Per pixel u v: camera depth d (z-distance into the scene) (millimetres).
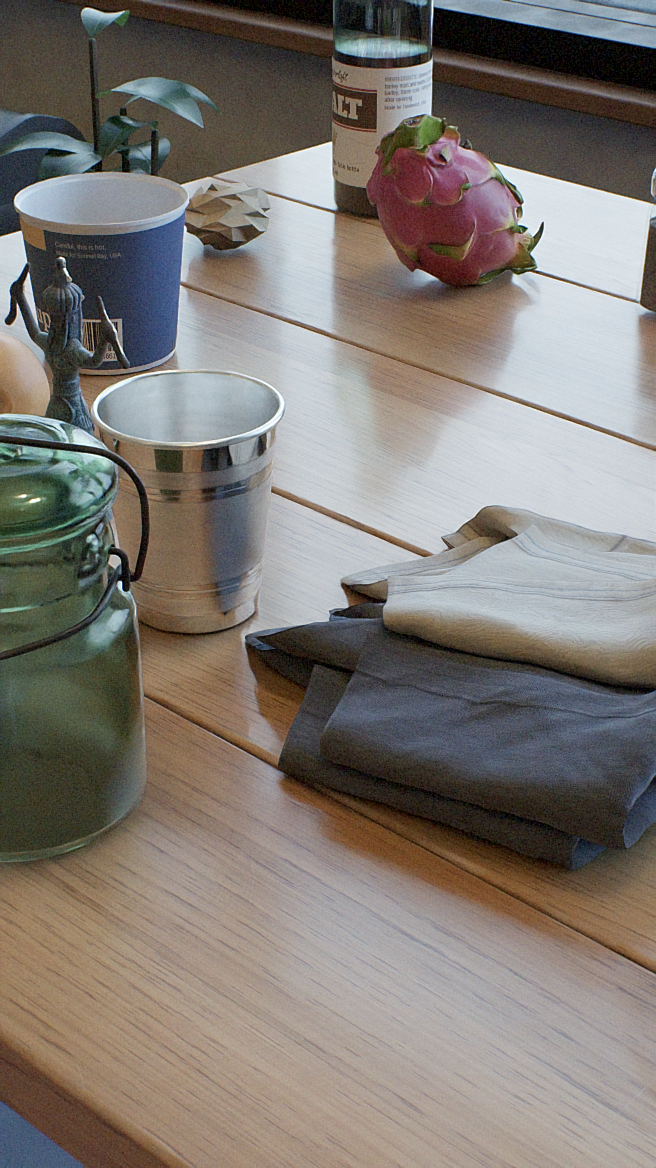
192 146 2544
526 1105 562
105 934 631
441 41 2208
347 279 1171
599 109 2046
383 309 1127
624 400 1011
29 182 2461
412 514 896
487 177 1119
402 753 677
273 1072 575
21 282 864
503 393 1020
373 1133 553
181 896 648
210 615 794
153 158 2191
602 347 1076
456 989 607
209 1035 589
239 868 661
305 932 632
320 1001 602
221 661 781
